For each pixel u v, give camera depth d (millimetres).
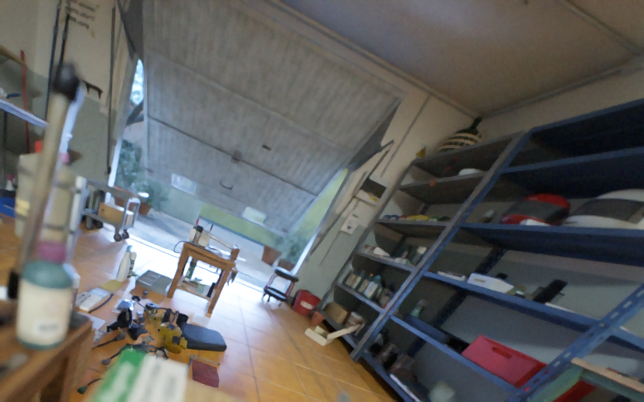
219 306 2092
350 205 2720
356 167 2544
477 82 2058
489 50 1784
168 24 2178
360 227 2806
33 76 2371
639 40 1403
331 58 2046
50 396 463
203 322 1676
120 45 2262
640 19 1324
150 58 2434
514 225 1400
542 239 1411
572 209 1516
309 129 2572
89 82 2377
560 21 1468
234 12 1999
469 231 1745
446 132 2429
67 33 2243
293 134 2649
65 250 307
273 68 2231
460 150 1941
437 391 1860
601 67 1599
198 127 2876
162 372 295
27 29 2154
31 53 2268
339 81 2179
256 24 2015
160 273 2105
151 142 3232
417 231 2431
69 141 2577
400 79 2284
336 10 1978
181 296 1952
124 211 2447
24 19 2100
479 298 1811
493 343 1321
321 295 3146
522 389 1127
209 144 2983
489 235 1688
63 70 259
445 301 2053
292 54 2115
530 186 1622
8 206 2013
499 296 1344
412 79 2280
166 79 2552
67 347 380
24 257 345
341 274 2892
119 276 1727
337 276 3040
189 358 1238
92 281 1575
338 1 1904
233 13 2005
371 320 2766
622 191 1142
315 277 3056
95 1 2153
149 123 3015
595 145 1431
